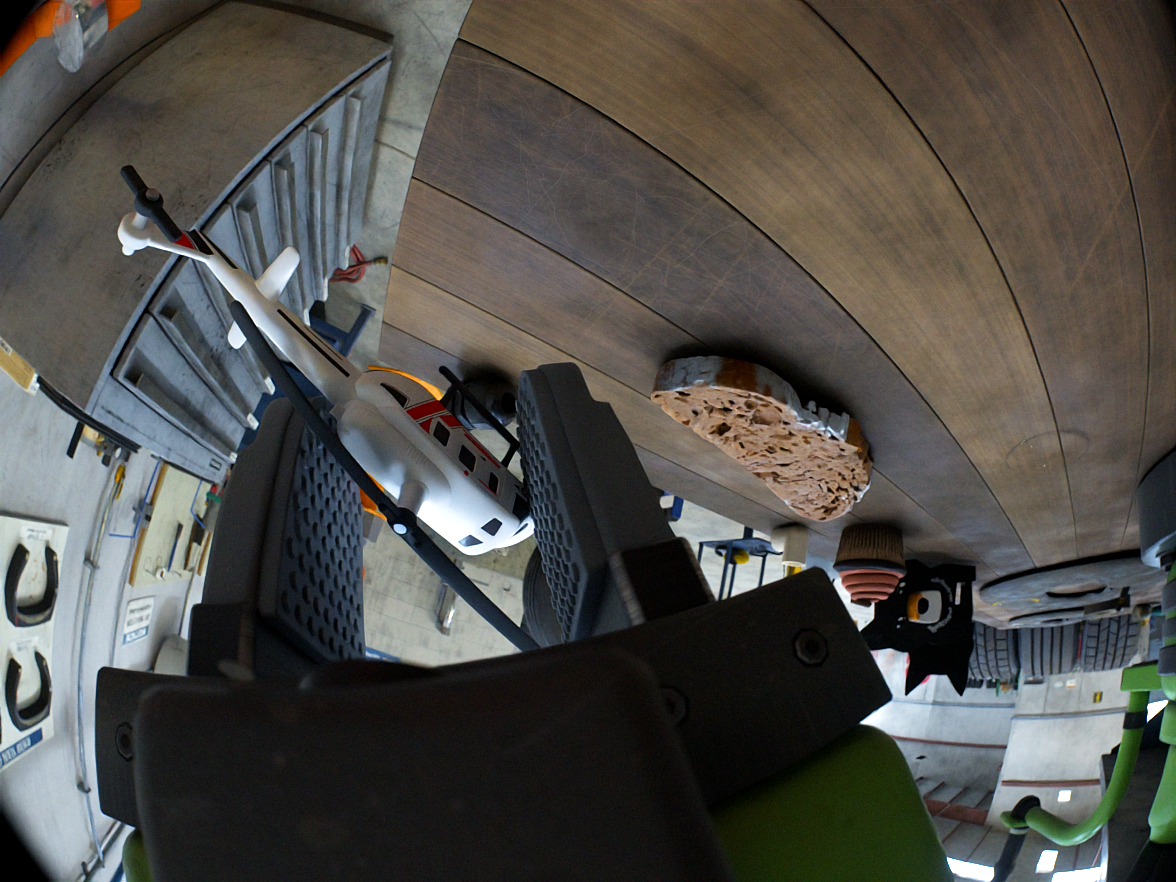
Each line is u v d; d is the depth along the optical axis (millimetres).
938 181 81
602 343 192
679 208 118
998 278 96
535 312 182
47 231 230
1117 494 160
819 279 127
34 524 439
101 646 812
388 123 931
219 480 913
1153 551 115
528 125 102
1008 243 85
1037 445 157
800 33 62
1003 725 13069
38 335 237
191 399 612
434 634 4193
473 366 240
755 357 173
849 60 64
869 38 57
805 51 66
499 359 226
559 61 83
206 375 622
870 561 294
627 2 66
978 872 5258
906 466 217
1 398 276
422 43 705
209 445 709
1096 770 5275
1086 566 264
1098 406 115
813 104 77
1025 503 212
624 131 99
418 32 676
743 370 167
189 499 1633
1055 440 148
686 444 265
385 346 243
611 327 180
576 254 146
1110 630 734
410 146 1004
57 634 508
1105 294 76
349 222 1024
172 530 1477
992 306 106
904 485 239
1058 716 8231
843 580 318
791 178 98
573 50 79
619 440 70
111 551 940
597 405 75
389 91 833
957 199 82
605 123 97
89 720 586
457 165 118
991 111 57
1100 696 6938
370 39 639
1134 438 116
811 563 2633
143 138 351
